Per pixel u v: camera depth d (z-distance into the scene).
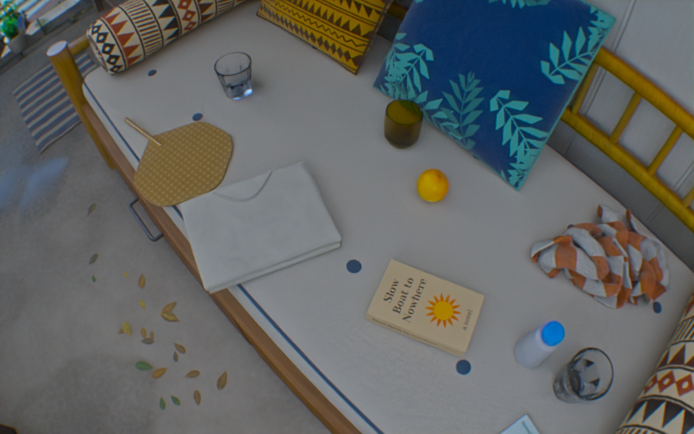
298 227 0.802
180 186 0.889
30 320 1.193
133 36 1.022
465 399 0.659
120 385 1.098
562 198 0.865
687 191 0.791
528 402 0.646
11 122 1.726
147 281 1.279
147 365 1.134
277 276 0.786
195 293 1.259
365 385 0.679
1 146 1.640
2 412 1.007
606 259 0.737
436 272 0.786
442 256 0.803
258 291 0.776
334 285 0.778
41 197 1.466
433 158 0.925
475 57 0.801
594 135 0.894
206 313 1.225
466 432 0.627
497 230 0.828
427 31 0.851
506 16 0.740
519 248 0.805
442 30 0.830
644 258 0.722
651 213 0.921
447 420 0.641
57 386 1.080
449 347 0.681
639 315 0.712
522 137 0.803
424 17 0.849
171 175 0.905
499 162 0.857
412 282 0.738
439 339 0.683
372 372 0.690
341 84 1.053
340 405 0.690
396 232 0.833
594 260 0.715
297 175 0.866
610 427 0.600
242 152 0.945
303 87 1.050
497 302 0.749
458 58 0.824
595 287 0.722
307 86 1.052
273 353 0.827
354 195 0.878
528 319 0.727
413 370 0.689
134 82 1.100
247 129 0.980
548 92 0.742
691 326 0.564
